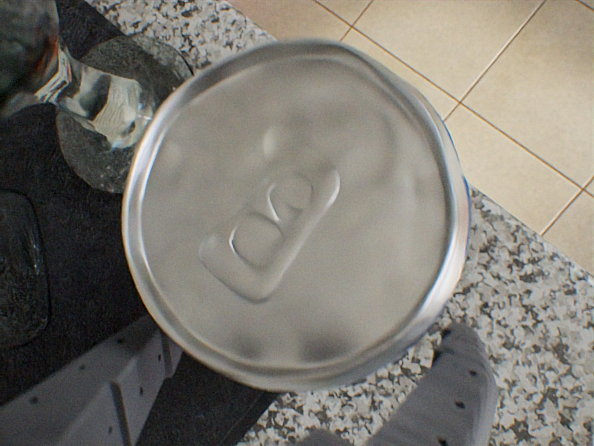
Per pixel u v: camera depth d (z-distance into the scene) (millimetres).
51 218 225
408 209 80
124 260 214
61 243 222
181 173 88
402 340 79
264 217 83
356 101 84
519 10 1017
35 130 231
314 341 81
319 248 82
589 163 964
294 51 85
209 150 88
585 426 170
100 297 216
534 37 1006
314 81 85
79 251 220
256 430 198
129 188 87
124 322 212
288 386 83
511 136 1003
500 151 1006
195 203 87
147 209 90
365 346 80
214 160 87
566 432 171
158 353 98
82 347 216
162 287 88
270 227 84
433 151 80
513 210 992
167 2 223
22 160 231
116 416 82
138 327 97
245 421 196
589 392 170
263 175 86
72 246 221
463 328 100
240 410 197
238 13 216
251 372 79
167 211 89
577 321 173
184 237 88
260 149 86
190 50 218
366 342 80
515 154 999
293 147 85
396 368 187
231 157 87
